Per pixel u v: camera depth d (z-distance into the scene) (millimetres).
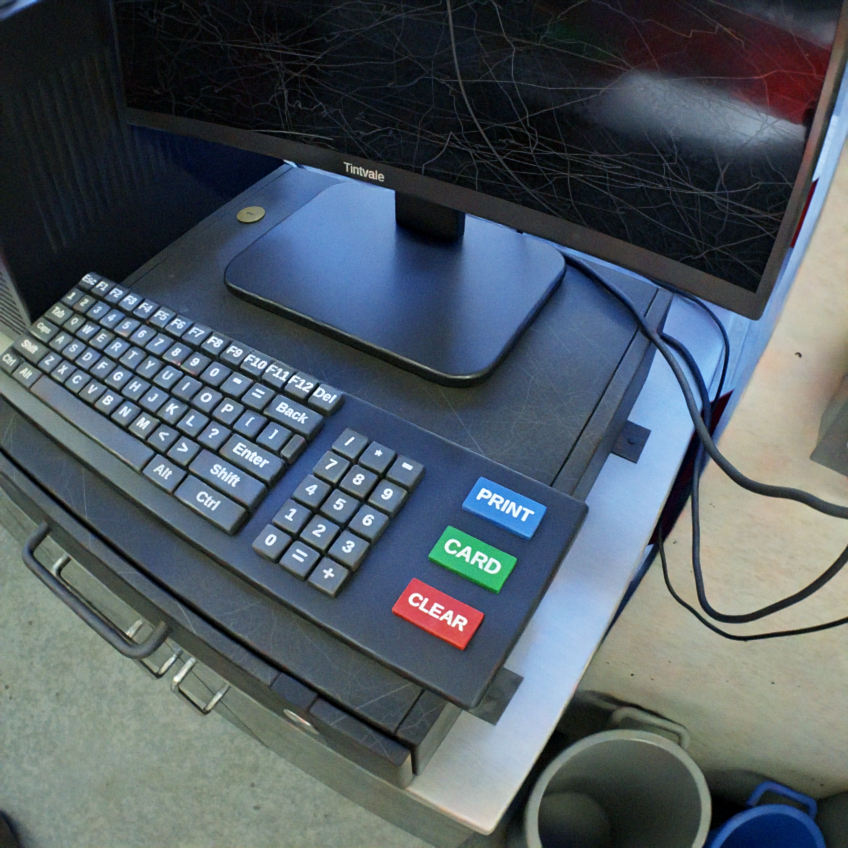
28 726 1151
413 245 545
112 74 506
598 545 496
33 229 509
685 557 641
